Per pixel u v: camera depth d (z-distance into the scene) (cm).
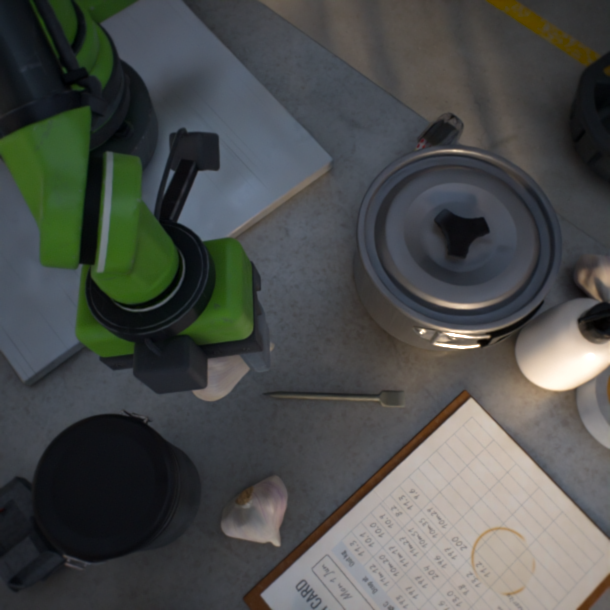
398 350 71.2
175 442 67.3
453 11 194.1
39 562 59.3
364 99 81.4
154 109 77.8
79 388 68.8
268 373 70.0
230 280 35.3
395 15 193.0
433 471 66.7
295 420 68.5
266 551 64.3
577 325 59.8
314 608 62.3
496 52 189.9
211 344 37.7
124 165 28.1
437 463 67.0
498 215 64.7
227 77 79.6
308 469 66.9
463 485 66.4
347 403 69.2
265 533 60.7
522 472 67.0
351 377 70.1
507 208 64.6
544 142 180.6
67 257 27.8
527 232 63.9
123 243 27.8
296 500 65.9
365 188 77.5
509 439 68.0
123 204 27.4
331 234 75.4
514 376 70.7
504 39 191.4
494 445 67.8
